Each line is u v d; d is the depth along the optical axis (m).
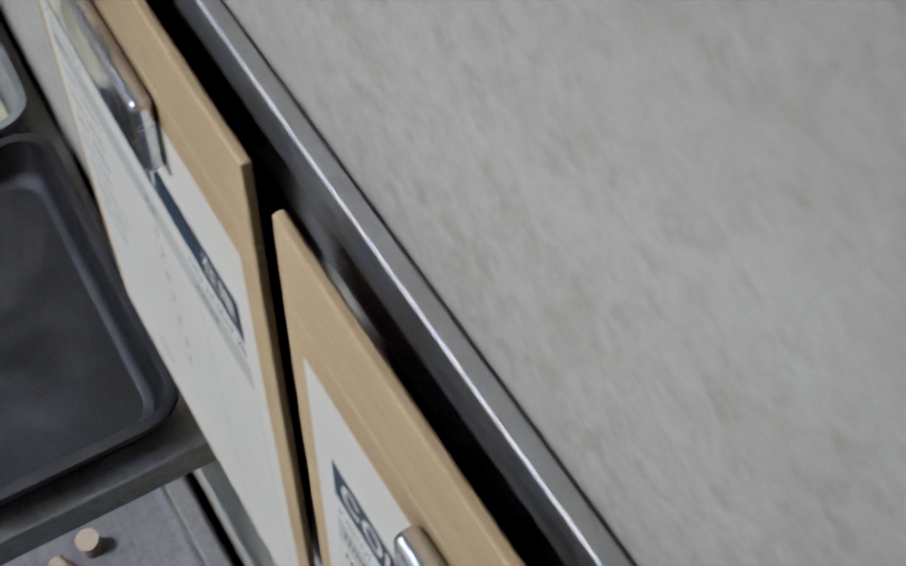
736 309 0.136
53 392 0.672
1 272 0.721
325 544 0.377
